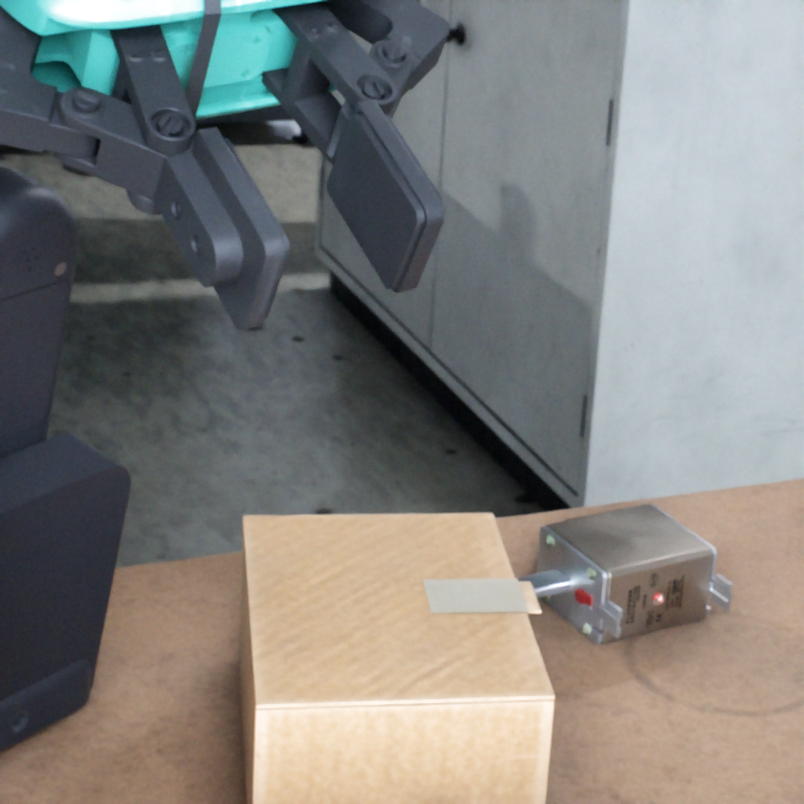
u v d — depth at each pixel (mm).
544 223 2706
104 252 3793
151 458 2907
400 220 483
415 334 3197
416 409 3171
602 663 687
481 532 653
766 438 2745
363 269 3410
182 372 3239
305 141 4674
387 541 641
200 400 3132
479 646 580
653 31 2454
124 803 584
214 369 3264
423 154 3109
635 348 2598
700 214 2574
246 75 520
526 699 556
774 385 2720
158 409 3084
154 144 468
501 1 2789
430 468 2955
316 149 4644
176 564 731
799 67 2566
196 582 719
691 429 2682
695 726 652
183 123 474
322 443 3011
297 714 543
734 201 2591
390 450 3007
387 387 3251
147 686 648
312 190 4314
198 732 624
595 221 2559
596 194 2551
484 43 2855
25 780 591
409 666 566
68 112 468
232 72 515
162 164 471
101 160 475
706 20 2482
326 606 595
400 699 549
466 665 569
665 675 683
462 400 3103
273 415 3099
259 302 464
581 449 2647
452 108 2985
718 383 2677
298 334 3453
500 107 2817
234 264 461
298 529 644
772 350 2699
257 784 548
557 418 2710
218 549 2646
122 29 485
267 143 4659
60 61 519
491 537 650
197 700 642
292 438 3019
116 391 3139
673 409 2658
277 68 528
